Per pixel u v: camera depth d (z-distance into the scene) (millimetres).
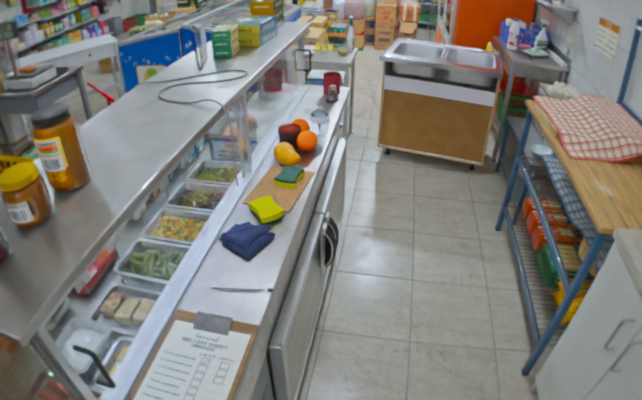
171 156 797
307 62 2907
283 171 1304
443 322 1916
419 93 2824
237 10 4078
